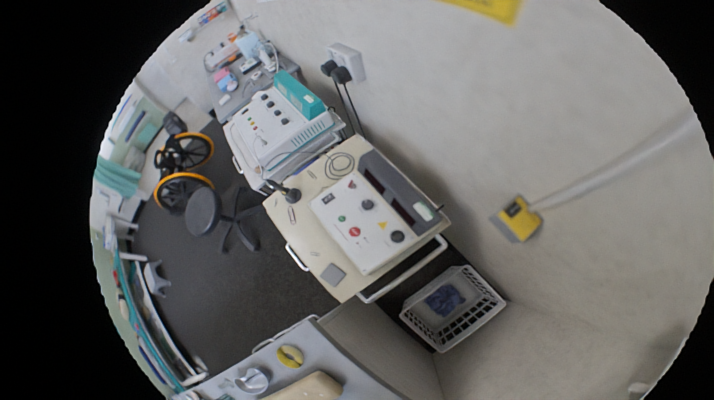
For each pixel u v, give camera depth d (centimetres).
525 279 73.3
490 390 56.2
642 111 9.9
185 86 103.7
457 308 136.3
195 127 171.4
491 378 63.3
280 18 44.8
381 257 58.5
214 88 84.0
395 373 61.6
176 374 82.6
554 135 24.2
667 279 15.2
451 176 62.7
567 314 59.6
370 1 21.8
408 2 18.8
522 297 92.2
